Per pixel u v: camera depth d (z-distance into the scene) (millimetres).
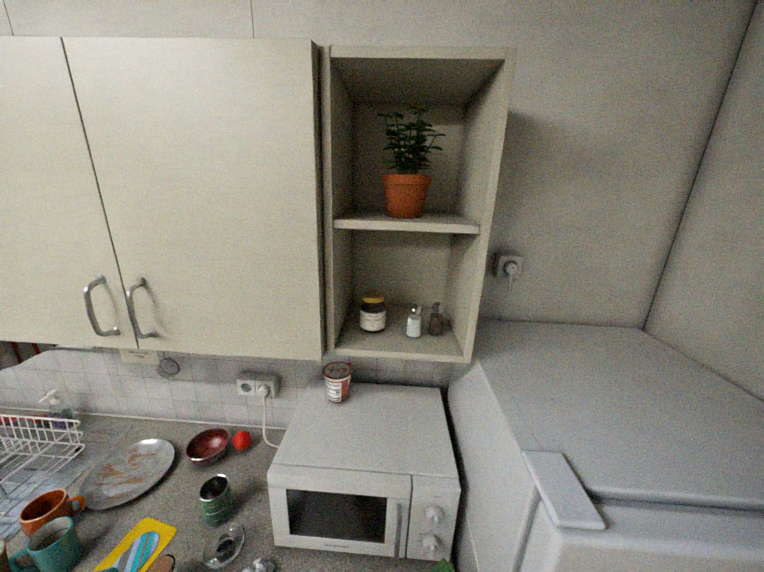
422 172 819
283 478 686
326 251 614
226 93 508
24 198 589
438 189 830
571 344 774
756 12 678
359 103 776
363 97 733
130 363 1097
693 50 714
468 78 584
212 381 1098
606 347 765
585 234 861
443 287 917
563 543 347
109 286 638
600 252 874
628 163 797
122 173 562
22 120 543
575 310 934
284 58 487
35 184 579
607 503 395
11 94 531
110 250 612
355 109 781
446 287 917
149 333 652
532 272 905
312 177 542
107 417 1171
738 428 511
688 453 458
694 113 753
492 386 598
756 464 443
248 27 757
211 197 565
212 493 850
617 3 696
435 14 724
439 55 497
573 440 475
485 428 605
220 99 512
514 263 850
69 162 562
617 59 729
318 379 1066
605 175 810
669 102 749
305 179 544
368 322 750
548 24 716
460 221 645
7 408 1199
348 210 796
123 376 1118
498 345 757
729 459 450
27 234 613
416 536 718
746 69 692
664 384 623
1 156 566
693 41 709
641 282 894
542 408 542
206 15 755
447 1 715
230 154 539
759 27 671
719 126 744
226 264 605
